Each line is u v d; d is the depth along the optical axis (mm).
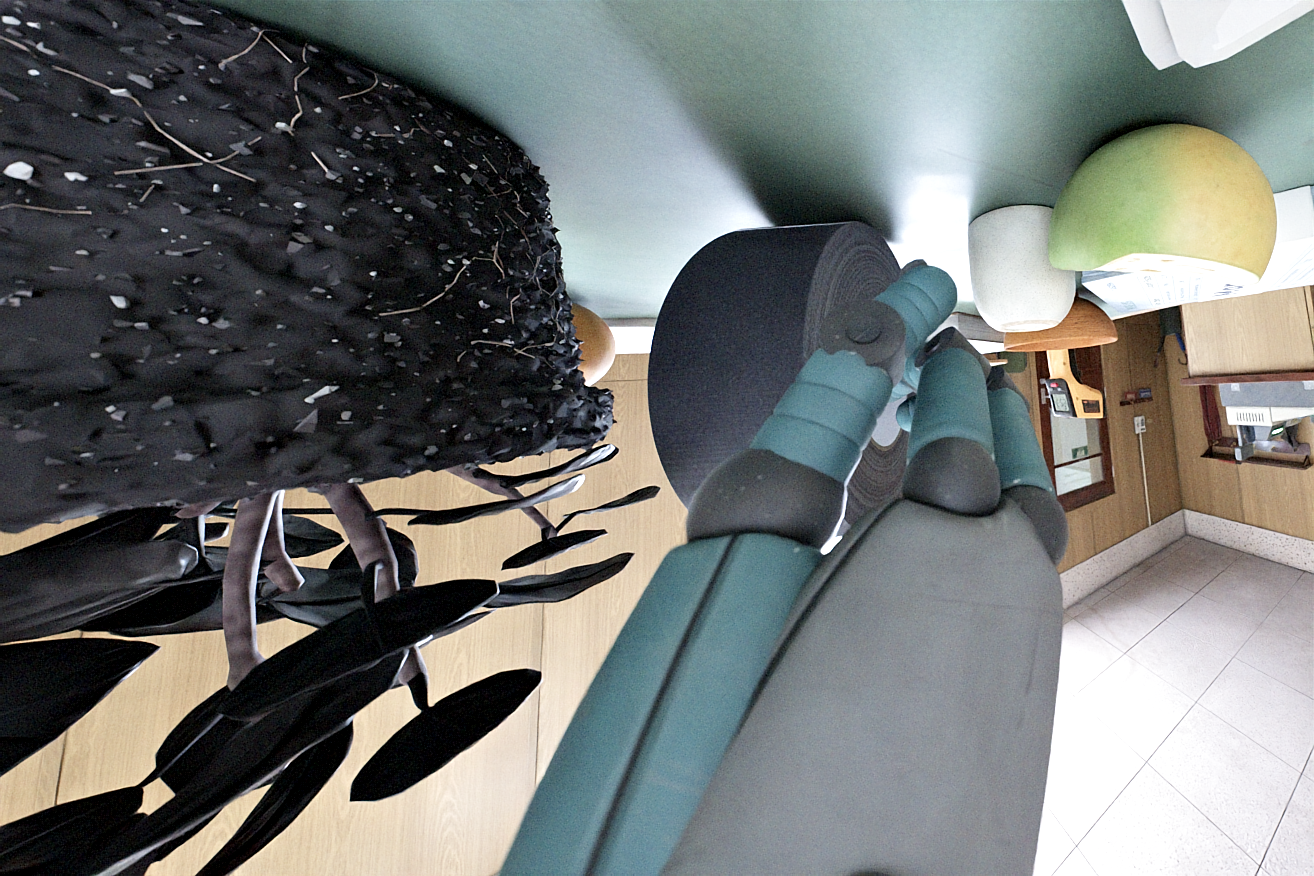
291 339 68
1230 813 1571
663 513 1701
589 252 194
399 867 1226
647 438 1700
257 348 66
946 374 69
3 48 57
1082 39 93
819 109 109
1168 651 2494
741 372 115
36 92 57
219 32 70
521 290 101
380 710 1239
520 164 110
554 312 113
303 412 64
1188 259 105
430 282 85
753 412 115
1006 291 176
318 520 1216
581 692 1497
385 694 1248
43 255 55
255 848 73
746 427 115
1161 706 2092
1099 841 1511
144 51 64
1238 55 101
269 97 72
